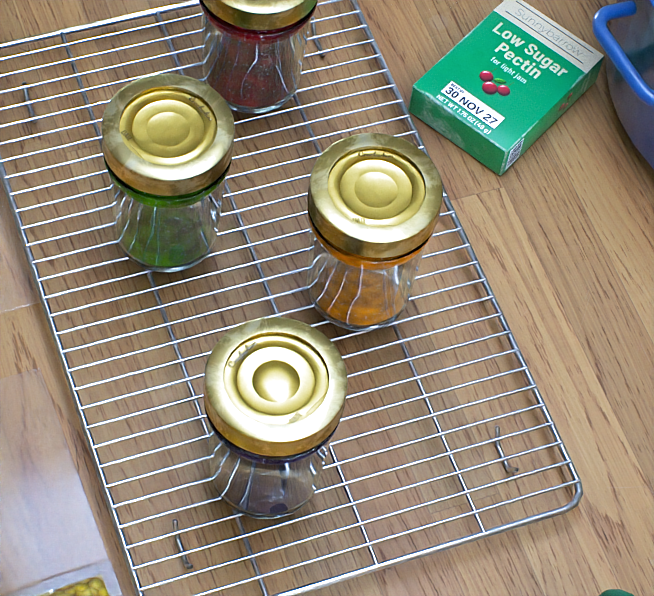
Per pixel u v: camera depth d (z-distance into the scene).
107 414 1.053
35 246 1.108
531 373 1.090
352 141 1.017
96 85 1.175
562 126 1.189
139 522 1.001
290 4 1.065
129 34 1.199
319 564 1.015
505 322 1.088
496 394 1.080
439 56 1.211
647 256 1.141
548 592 1.017
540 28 1.195
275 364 0.942
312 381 0.940
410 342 1.094
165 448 1.025
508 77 1.171
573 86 1.173
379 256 0.995
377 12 1.226
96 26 1.182
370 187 1.007
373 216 0.996
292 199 1.141
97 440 1.044
